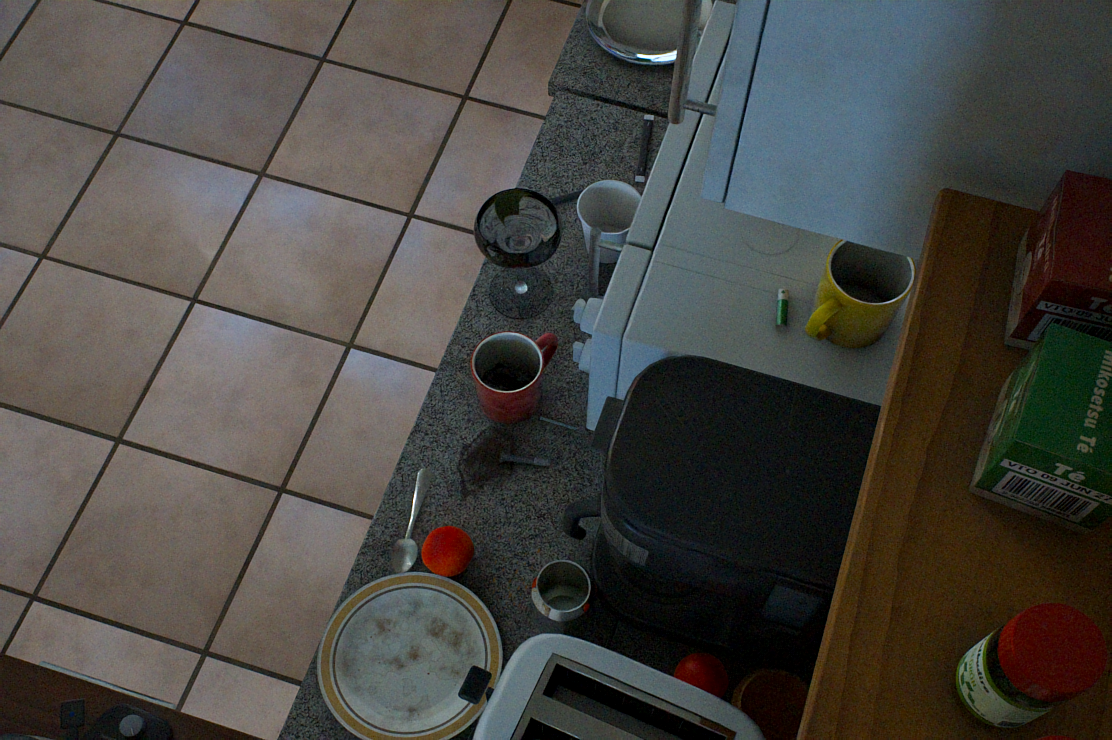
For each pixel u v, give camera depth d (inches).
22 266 104.88
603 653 47.29
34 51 114.53
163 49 114.75
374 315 103.07
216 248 105.73
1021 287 29.16
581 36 70.56
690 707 46.43
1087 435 25.15
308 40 115.31
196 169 109.14
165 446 97.98
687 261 51.04
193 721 53.49
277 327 102.55
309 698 53.92
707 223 51.83
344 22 116.34
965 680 25.06
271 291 103.98
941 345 29.51
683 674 52.73
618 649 54.88
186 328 102.46
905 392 28.98
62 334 102.16
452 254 105.61
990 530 27.55
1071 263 26.87
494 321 61.85
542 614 51.78
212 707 89.40
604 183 61.21
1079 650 22.64
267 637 91.57
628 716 49.00
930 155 31.89
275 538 94.80
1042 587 27.01
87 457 97.57
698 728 46.70
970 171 31.96
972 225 30.95
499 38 115.56
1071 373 25.74
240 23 116.10
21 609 92.40
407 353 101.58
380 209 107.55
